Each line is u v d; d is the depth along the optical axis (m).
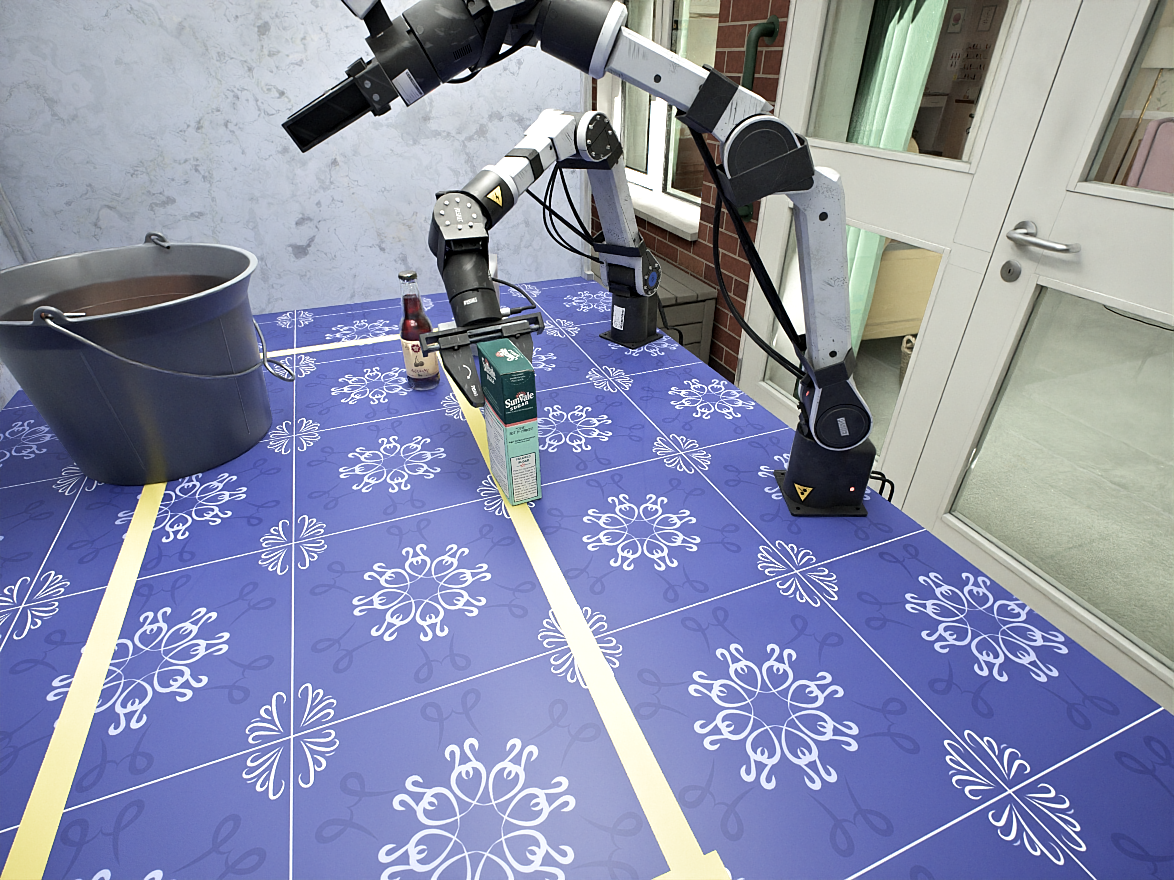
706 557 0.651
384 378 1.010
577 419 0.899
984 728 0.486
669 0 2.575
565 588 0.612
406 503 0.728
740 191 0.533
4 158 0.996
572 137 0.823
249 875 0.396
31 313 0.765
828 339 0.615
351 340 1.145
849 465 0.690
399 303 1.319
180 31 1.000
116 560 0.643
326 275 1.270
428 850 0.409
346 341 1.140
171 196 1.105
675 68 0.511
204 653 0.543
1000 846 0.413
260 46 1.048
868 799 0.439
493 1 0.475
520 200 1.343
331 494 0.742
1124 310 1.194
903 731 0.483
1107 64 1.144
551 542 0.670
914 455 1.743
